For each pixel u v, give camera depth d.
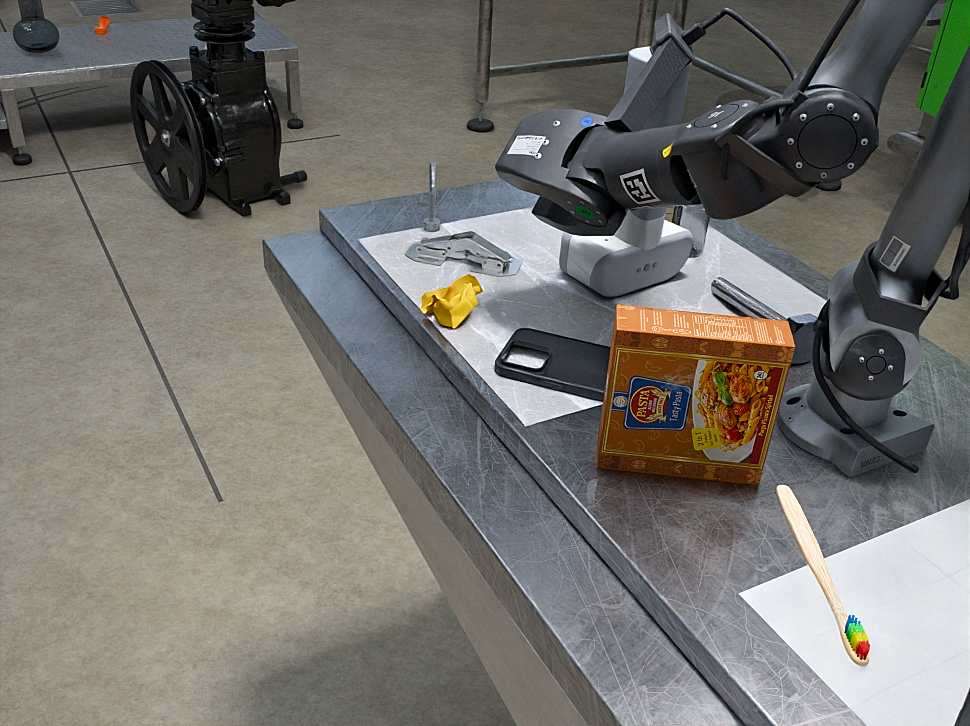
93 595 1.792
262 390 2.338
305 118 3.835
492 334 0.959
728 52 4.852
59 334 2.496
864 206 3.389
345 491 2.057
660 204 0.818
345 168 3.451
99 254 2.853
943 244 0.742
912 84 4.561
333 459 2.140
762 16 5.464
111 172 3.330
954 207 0.719
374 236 1.120
